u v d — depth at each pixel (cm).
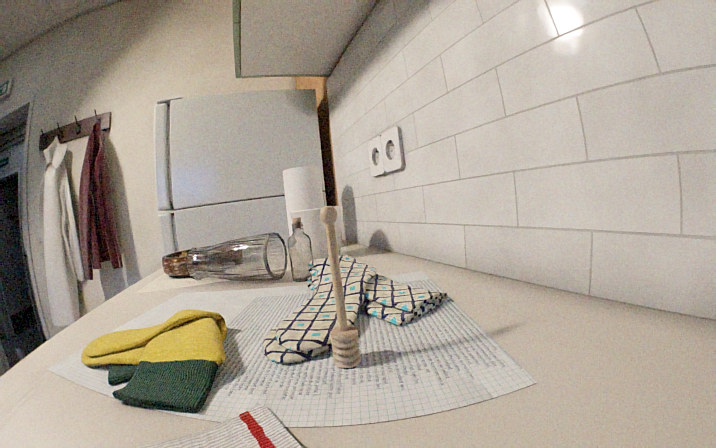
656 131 12.0
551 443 7.9
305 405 14.4
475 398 12.8
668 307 11.8
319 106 106.0
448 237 42.8
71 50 89.9
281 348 20.6
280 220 91.5
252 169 87.5
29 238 88.1
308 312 26.5
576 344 14.4
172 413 12.7
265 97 87.6
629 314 14.7
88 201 94.1
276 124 89.5
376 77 57.2
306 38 63.5
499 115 29.4
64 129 95.3
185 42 122.1
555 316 19.3
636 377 8.5
